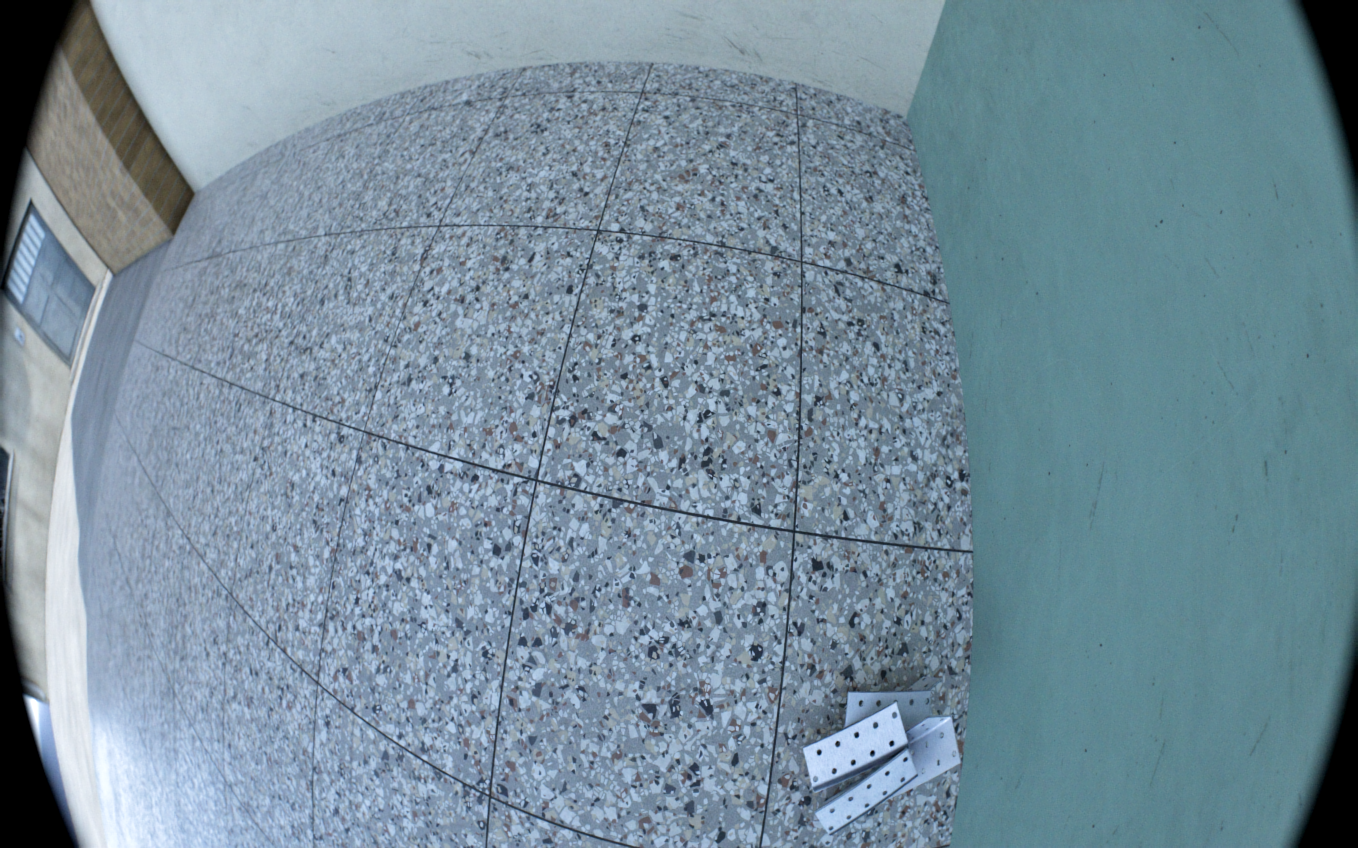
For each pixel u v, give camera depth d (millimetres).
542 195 593
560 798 345
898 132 668
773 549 431
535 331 514
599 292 532
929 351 510
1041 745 233
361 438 466
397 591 405
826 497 449
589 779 354
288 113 718
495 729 365
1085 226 250
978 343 457
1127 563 185
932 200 594
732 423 476
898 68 613
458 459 459
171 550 370
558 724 371
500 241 565
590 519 440
